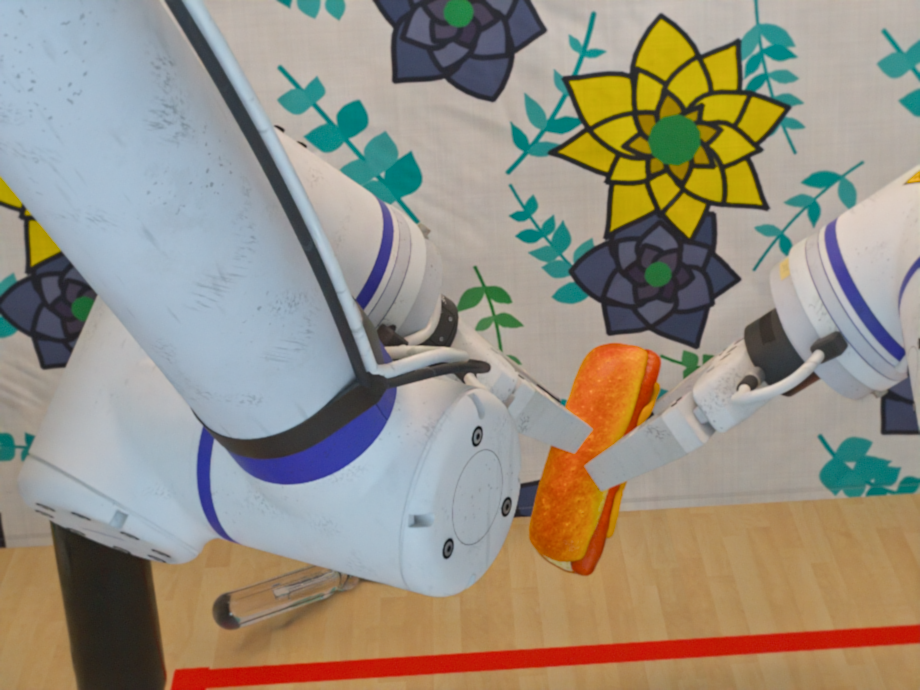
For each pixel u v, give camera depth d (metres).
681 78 1.411
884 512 1.531
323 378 0.810
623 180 1.442
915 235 1.033
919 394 0.966
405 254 1.034
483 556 0.904
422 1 1.384
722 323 1.492
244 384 0.792
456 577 0.884
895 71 1.412
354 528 0.868
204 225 0.725
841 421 1.529
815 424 1.529
